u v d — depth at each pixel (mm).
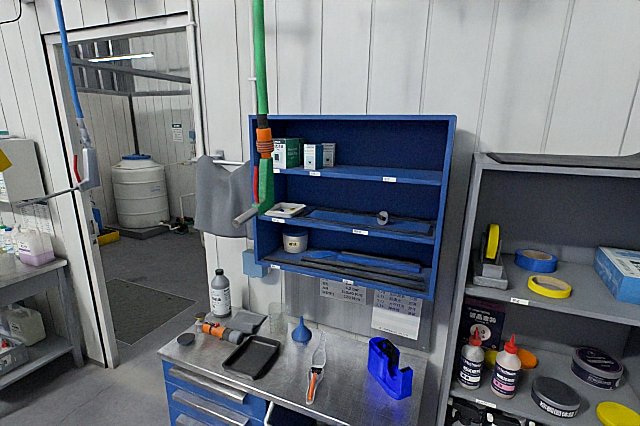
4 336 2235
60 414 2047
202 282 3767
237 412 1232
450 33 1044
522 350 1070
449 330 1083
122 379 2332
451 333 911
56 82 1894
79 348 2412
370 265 1194
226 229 1315
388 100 1169
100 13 1608
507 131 1047
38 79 1921
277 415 1243
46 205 2197
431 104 1117
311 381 1158
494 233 900
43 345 2374
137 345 2689
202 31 1404
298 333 1402
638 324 716
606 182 933
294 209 1244
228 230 1314
